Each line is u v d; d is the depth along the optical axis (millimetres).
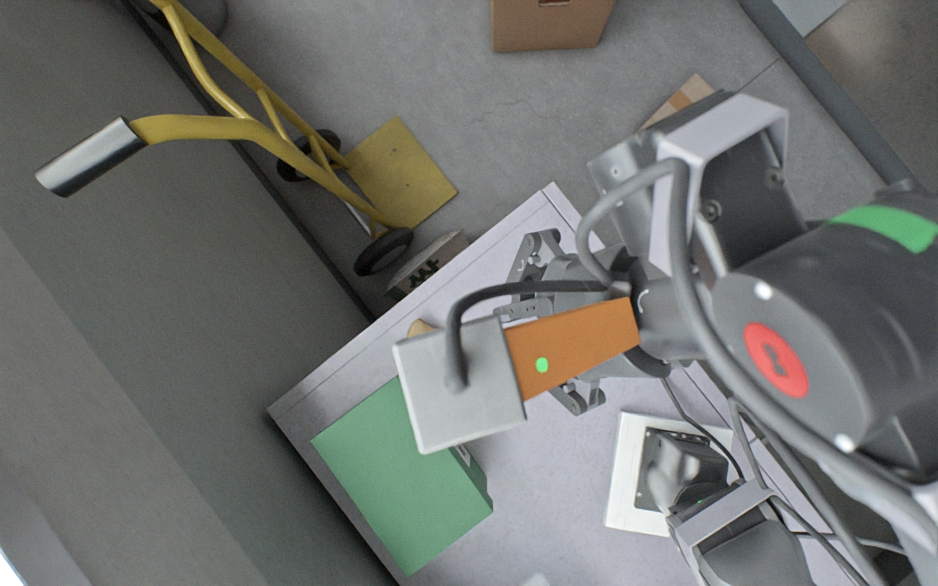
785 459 217
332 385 561
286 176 1297
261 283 840
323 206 1424
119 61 989
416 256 1158
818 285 115
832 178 1425
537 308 311
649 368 233
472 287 565
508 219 567
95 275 481
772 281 120
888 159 1366
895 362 107
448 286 565
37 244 441
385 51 1441
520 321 563
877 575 175
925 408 111
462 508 467
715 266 166
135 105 897
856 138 1409
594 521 555
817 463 1395
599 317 203
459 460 478
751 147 161
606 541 554
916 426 111
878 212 125
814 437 108
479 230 1421
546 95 1435
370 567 549
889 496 106
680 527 407
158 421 423
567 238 567
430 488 468
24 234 436
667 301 204
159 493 374
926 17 887
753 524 394
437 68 1439
